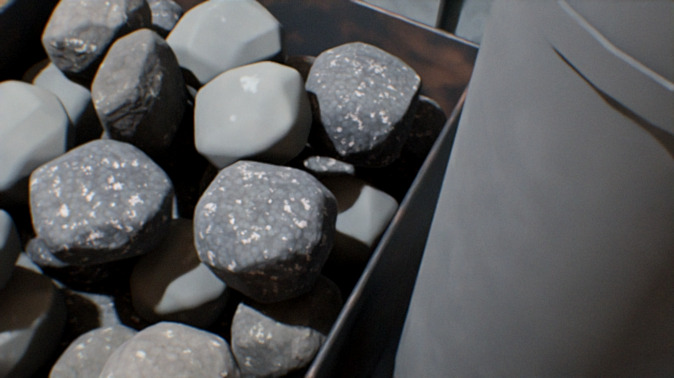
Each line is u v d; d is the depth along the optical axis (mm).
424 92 630
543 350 307
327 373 456
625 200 238
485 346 333
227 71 530
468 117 303
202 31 566
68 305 536
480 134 288
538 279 285
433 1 905
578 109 232
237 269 465
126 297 542
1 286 477
